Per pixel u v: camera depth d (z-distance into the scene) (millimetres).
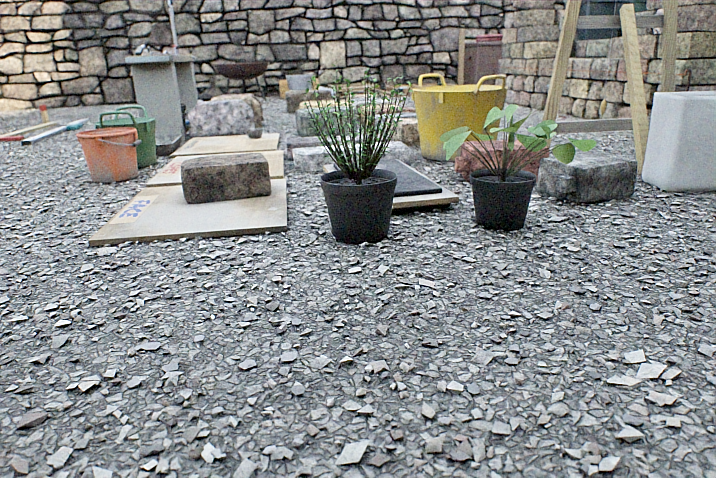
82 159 2503
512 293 959
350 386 707
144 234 1301
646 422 612
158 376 743
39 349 821
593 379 696
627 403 646
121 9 5682
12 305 980
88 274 1113
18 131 3585
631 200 1488
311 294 985
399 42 6254
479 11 6294
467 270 1066
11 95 5810
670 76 1946
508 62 4390
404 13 6165
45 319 920
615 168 1465
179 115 2905
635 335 798
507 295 950
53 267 1153
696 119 1494
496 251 1158
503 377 709
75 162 2444
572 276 1023
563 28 1827
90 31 5711
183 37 5864
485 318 863
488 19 6334
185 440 611
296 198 1661
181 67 3441
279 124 3584
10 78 5744
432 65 6477
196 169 1530
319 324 873
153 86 2813
